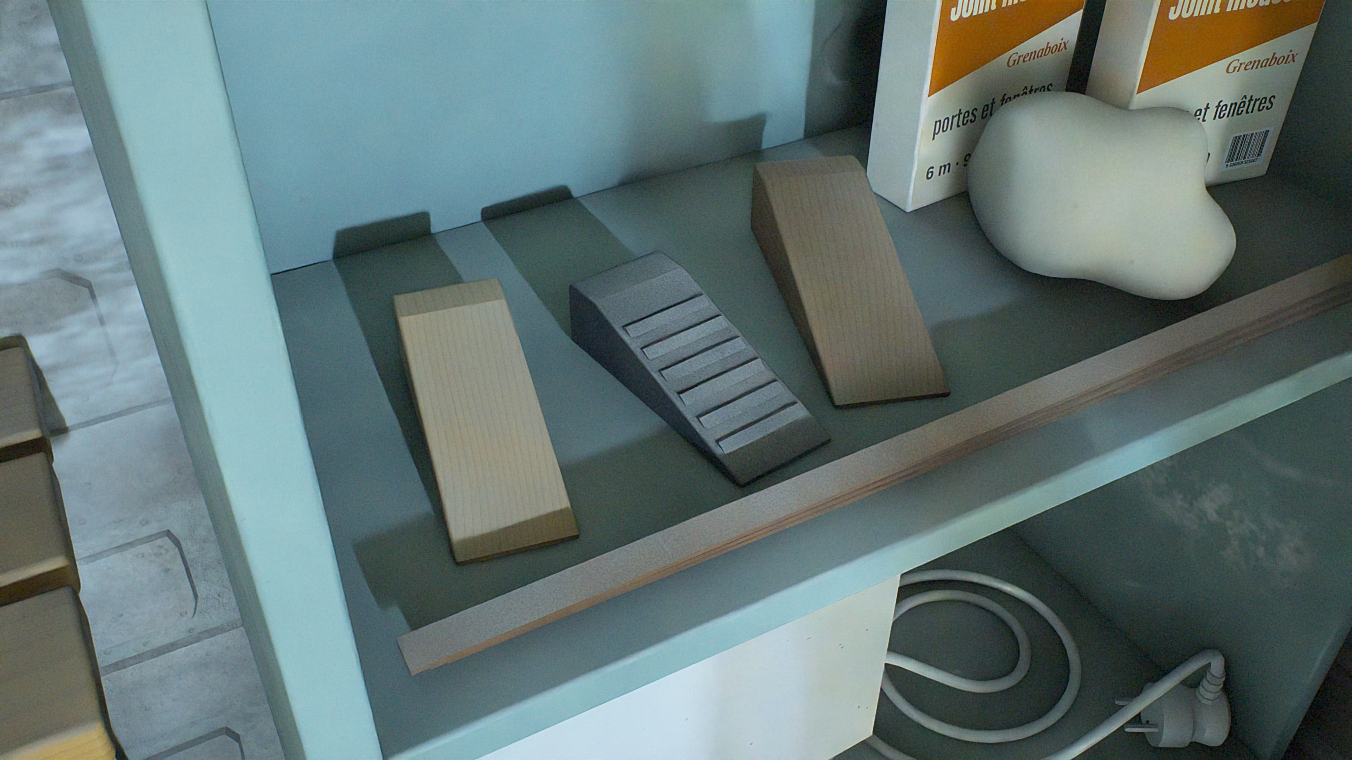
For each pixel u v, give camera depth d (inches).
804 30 22.51
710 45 21.67
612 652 13.69
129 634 23.01
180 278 8.31
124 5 7.19
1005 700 28.98
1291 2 20.46
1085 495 30.48
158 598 22.89
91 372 19.72
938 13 19.37
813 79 23.26
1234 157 22.19
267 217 19.33
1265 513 25.54
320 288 19.55
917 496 15.76
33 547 14.92
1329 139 21.76
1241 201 22.04
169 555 22.46
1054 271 18.88
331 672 11.15
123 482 21.16
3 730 12.80
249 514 9.70
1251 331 18.50
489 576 14.59
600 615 14.12
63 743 12.78
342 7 18.07
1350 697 27.18
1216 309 18.50
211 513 19.10
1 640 13.76
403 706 13.08
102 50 7.29
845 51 23.27
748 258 20.37
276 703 17.06
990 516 15.76
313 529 10.11
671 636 13.88
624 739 20.85
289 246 19.80
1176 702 27.27
